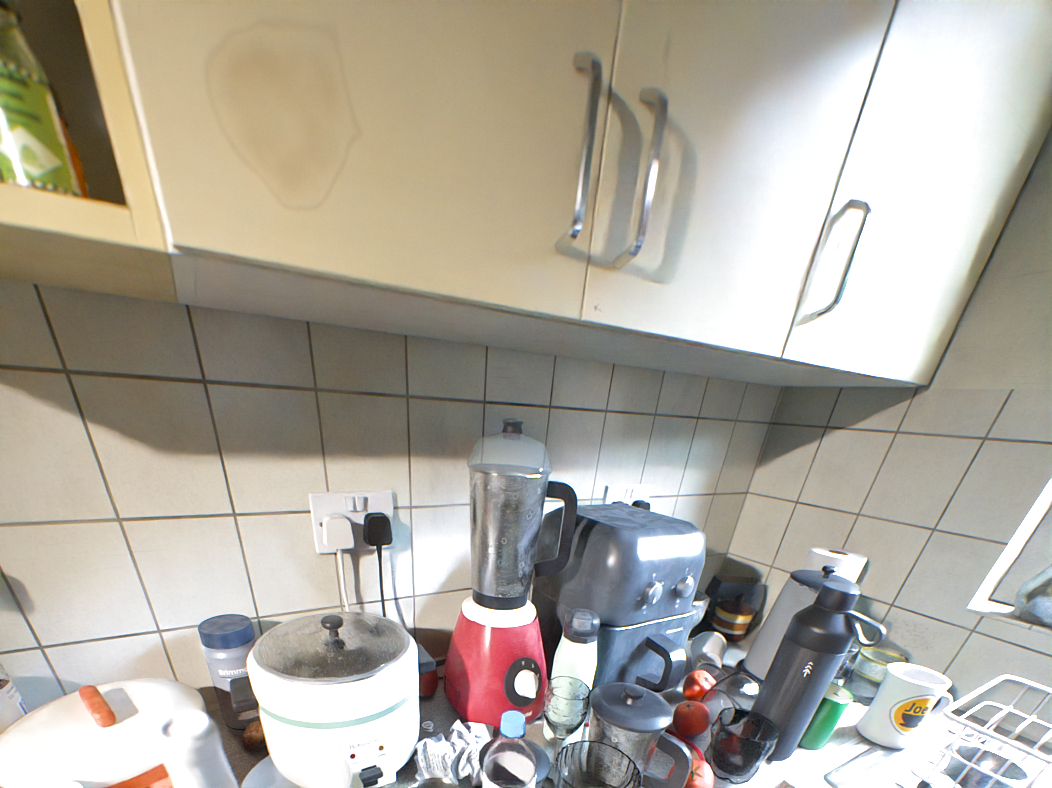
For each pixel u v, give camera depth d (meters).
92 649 0.663
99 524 0.600
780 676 0.704
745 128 0.467
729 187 0.489
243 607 0.738
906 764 0.784
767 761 0.761
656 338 0.554
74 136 0.447
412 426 0.733
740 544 1.287
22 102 0.295
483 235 0.400
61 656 0.649
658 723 0.582
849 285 0.643
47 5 0.407
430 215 0.375
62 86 0.430
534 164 0.394
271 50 0.295
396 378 0.689
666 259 0.493
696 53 0.414
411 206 0.367
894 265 0.668
